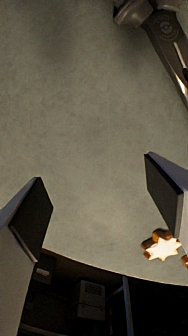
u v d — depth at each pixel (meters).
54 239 0.184
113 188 0.152
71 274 1.479
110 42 0.103
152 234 0.176
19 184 0.154
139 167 0.143
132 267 0.203
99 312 1.194
